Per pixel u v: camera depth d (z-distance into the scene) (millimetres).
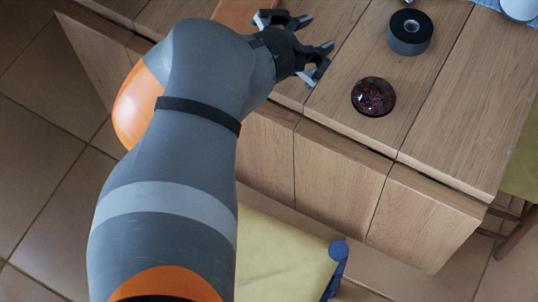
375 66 1001
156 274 398
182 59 545
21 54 1589
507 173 1336
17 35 1610
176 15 945
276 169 1124
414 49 1010
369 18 1041
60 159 1496
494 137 1000
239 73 583
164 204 460
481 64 1059
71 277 1377
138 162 483
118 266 402
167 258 418
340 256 1151
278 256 1128
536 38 1119
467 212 966
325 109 943
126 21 927
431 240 1121
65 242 1409
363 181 1007
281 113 956
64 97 1573
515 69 1073
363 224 1193
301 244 1149
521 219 1457
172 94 523
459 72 1039
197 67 546
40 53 1608
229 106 555
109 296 376
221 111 540
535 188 1336
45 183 1456
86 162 1514
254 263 1111
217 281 440
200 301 399
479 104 1021
